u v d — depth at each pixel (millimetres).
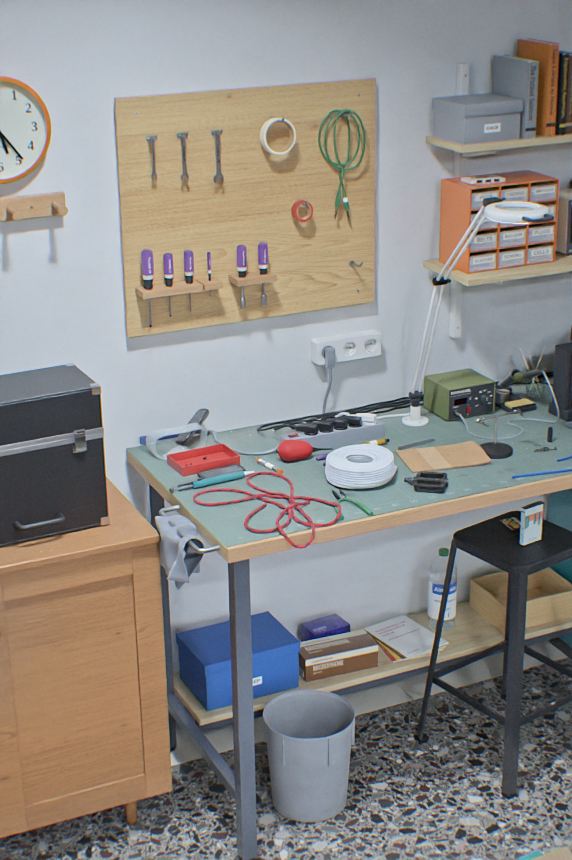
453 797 3835
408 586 4363
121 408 3750
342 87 3692
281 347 3899
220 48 3546
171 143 3540
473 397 3936
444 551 4187
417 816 3759
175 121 3526
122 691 3512
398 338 4054
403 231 3947
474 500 3462
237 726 3435
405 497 3455
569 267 3902
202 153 3584
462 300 4107
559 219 3985
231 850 3633
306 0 3603
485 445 3715
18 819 3493
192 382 3816
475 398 3940
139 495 3857
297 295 3834
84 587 3371
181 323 3712
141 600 3441
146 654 3498
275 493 3465
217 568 4042
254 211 3698
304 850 3631
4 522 3312
